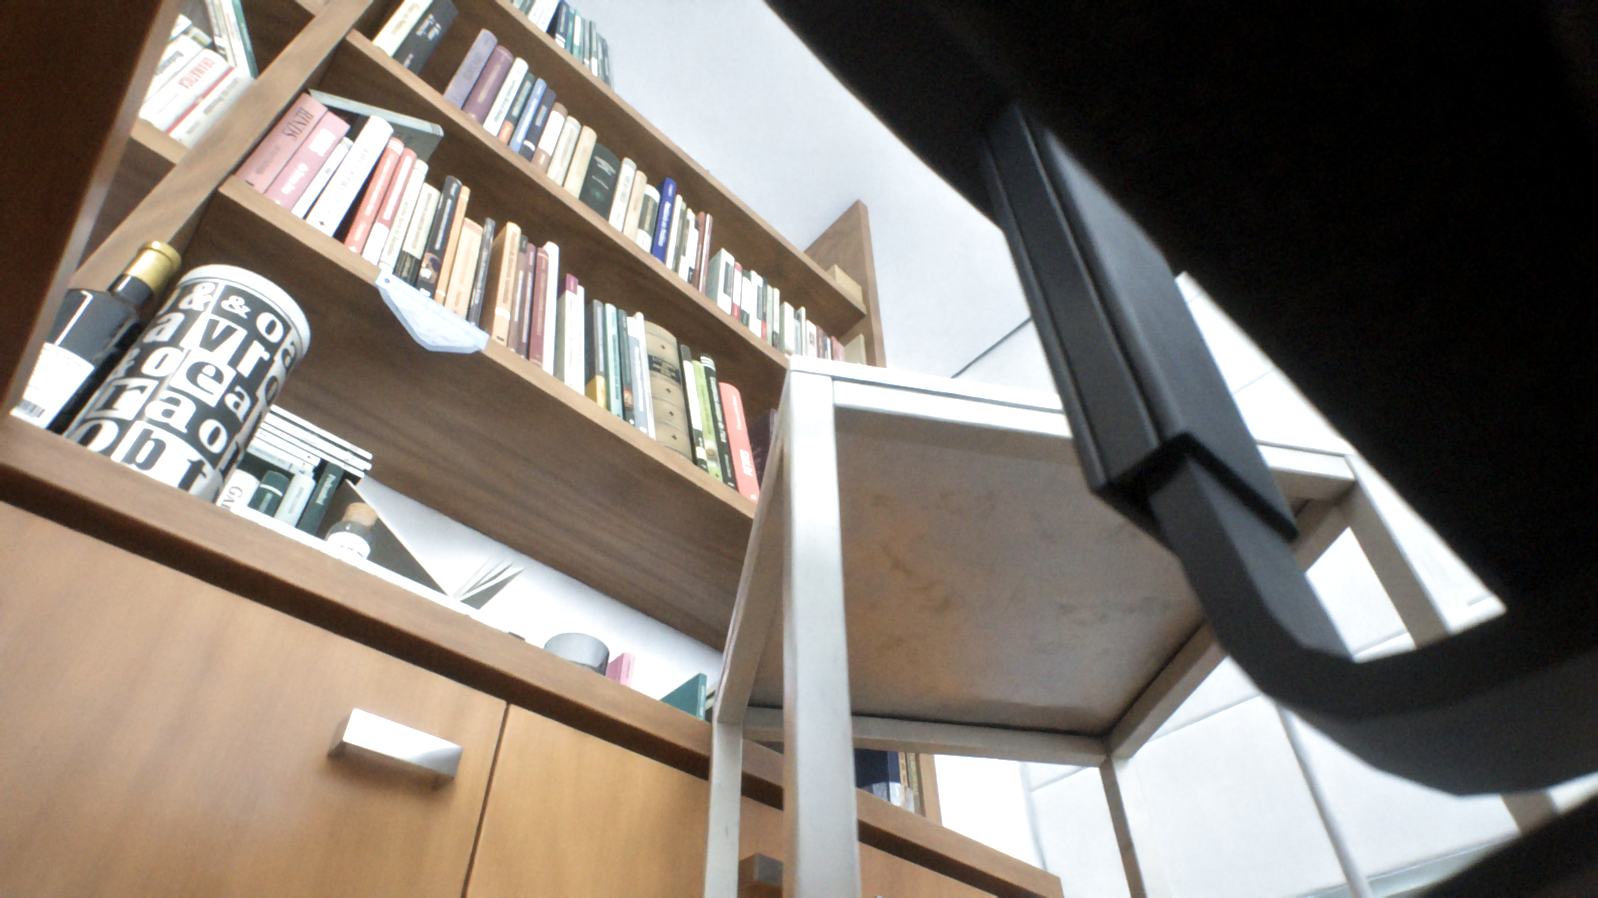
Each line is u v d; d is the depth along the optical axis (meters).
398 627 0.643
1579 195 0.116
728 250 1.913
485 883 0.615
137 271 0.746
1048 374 2.508
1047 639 0.730
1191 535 0.233
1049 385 2.484
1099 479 0.258
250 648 0.582
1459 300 0.129
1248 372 2.008
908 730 0.806
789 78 2.149
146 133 0.909
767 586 0.634
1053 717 0.821
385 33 1.301
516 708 0.700
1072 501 0.611
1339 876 1.429
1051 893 1.072
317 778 0.572
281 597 0.613
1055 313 0.303
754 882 0.756
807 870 0.330
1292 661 0.198
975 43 0.125
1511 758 0.186
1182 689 0.748
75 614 0.523
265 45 1.214
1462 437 0.155
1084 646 0.738
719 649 1.570
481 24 1.578
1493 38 0.102
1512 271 0.124
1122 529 0.633
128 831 0.490
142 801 0.501
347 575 0.634
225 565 0.587
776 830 0.832
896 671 0.759
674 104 2.187
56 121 0.390
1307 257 0.129
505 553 1.350
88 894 0.465
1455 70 0.104
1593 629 0.159
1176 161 0.120
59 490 0.534
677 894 0.720
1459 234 0.120
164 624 0.553
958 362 2.781
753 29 2.068
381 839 0.581
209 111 0.994
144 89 0.402
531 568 1.371
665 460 1.246
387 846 0.581
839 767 0.361
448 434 1.191
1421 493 0.176
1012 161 0.362
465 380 1.127
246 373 0.674
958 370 2.804
